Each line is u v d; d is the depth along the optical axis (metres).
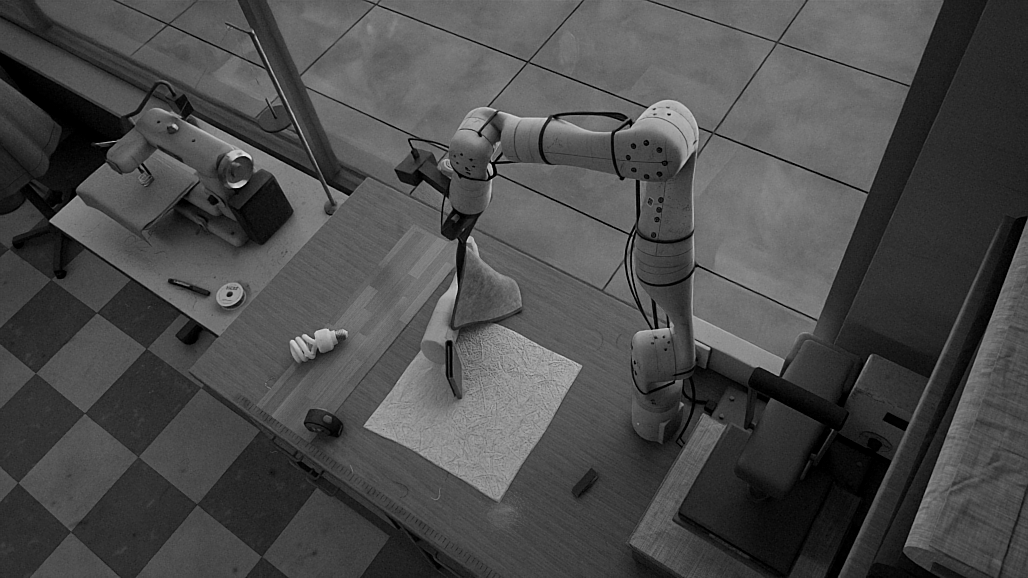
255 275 2.147
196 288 2.129
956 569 0.625
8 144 2.713
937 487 0.658
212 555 2.523
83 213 2.349
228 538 2.547
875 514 0.783
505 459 1.636
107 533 2.603
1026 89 0.894
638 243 1.250
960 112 0.966
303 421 1.736
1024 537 0.617
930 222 1.125
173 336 2.997
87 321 3.084
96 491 2.690
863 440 1.296
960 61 0.955
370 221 2.019
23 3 2.918
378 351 1.809
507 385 1.726
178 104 2.071
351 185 2.408
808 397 0.968
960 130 0.985
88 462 2.753
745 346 1.605
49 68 2.967
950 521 0.629
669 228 1.215
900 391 1.184
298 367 1.812
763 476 1.187
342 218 2.035
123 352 2.985
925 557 0.640
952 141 1.004
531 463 1.625
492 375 1.743
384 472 1.652
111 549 2.572
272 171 2.348
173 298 2.138
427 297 1.873
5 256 3.320
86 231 2.308
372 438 1.697
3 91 2.725
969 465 0.651
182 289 2.150
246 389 1.798
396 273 1.921
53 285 3.203
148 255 2.230
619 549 1.513
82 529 2.621
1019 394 0.678
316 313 1.887
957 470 0.650
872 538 0.771
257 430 2.743
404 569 2.429
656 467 1.590
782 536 1.272
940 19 0.930
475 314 1.763
